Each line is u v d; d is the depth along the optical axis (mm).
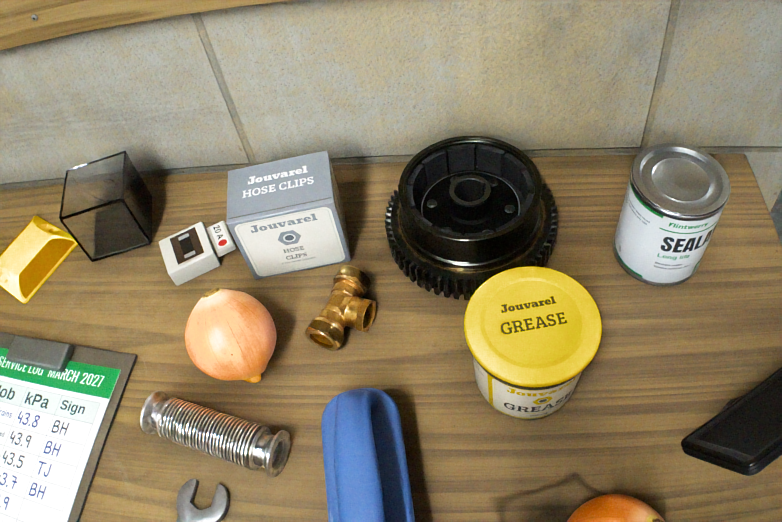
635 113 625
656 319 537
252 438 474
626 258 561
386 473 436
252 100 638
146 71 608
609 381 507
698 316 533
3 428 530
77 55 590
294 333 572
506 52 576
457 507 459
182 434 483
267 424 519
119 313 609
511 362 431
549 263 588
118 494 489
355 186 679
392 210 617
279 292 603
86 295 628
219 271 628
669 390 495
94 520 475
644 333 531
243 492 483
